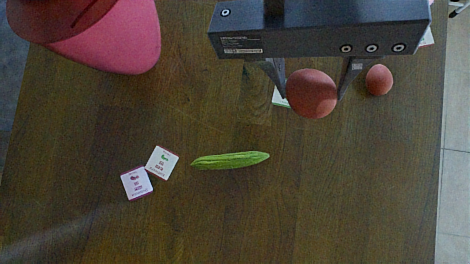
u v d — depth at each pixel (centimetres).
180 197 64.8
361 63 23.0
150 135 66.4
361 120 66.3
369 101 66.7
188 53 68.4
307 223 63.9
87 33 42.4
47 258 63.7
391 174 64.9
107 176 65.5
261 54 17.5
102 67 53.6
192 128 66.5
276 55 17.3
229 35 16.5
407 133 65.8
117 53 49.8
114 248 63.8
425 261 62.8
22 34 43.7
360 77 67.3
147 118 66.8
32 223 64.6
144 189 64.7
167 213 64.5
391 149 65.5
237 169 65.4
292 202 64.5
